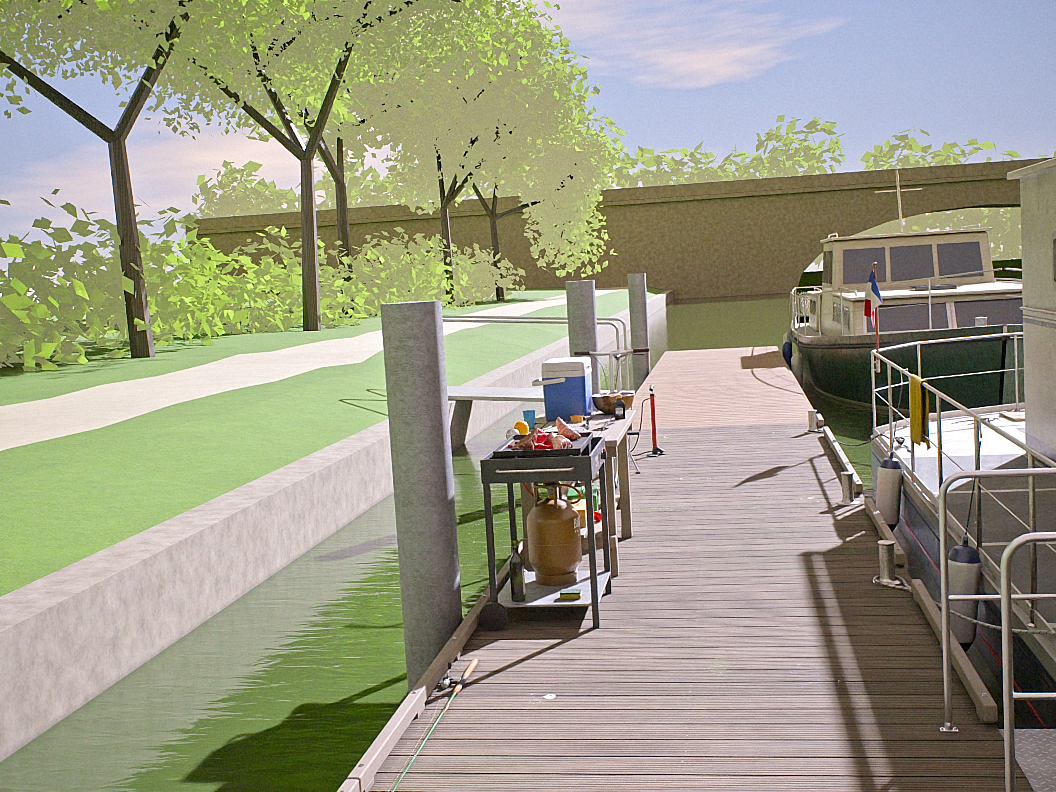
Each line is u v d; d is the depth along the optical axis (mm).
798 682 4652
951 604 6085
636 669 4917
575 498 6958
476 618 5562
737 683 4682
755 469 9451
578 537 5889
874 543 6805
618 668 4942
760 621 5467
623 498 7300
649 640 5288
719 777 3837
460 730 4370
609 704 4540
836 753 3967
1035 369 9035
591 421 7006
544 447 5644
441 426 5467
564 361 7121
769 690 4584
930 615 5164
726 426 12028
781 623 5418
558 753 4107
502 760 4076
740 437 11218
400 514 5508
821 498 8164
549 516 5823
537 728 4344
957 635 6080
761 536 7147
